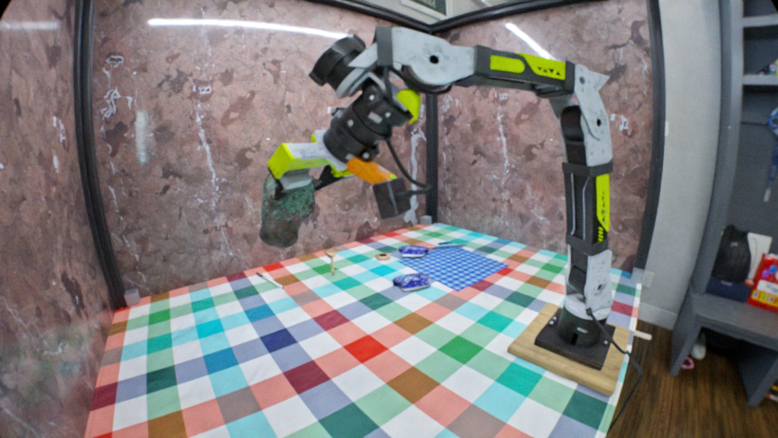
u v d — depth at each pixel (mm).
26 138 218
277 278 794
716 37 880
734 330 783
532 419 321
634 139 648
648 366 1204
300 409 359
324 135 329
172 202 648
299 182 313
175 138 617
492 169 1079
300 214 398
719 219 988
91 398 268
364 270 853
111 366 353
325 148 326
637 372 1189
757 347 799
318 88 872
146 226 605
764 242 885
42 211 259
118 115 490
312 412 356
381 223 1180
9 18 148
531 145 932
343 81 275
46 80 258
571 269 435
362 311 636
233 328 544
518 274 791
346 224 1067
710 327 902
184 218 680
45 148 273
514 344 474
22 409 130
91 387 282
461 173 1197
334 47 259
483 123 1061
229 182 753
